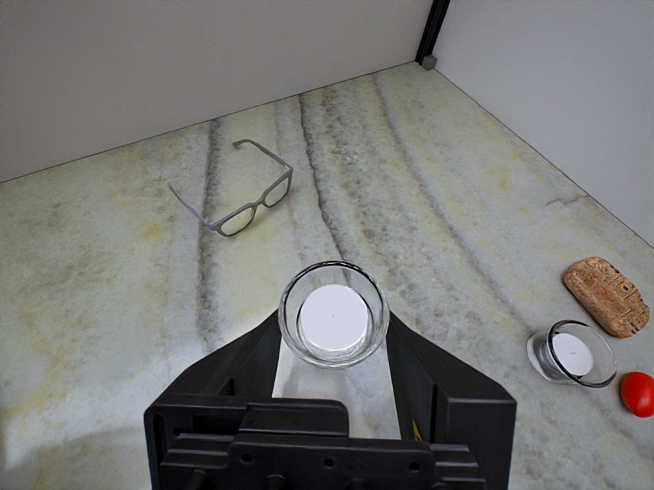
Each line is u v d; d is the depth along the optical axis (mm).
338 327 152
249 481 67
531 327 291
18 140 339
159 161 392
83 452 232
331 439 66
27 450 231
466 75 471
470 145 423
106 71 327
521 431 246
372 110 457
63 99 328
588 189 379
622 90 311
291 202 362
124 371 262
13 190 362
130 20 301
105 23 293
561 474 232
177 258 320
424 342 114
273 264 319
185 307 293
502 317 296
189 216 348
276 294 302
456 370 94
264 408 79
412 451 62
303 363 269
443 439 82
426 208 363
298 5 366
